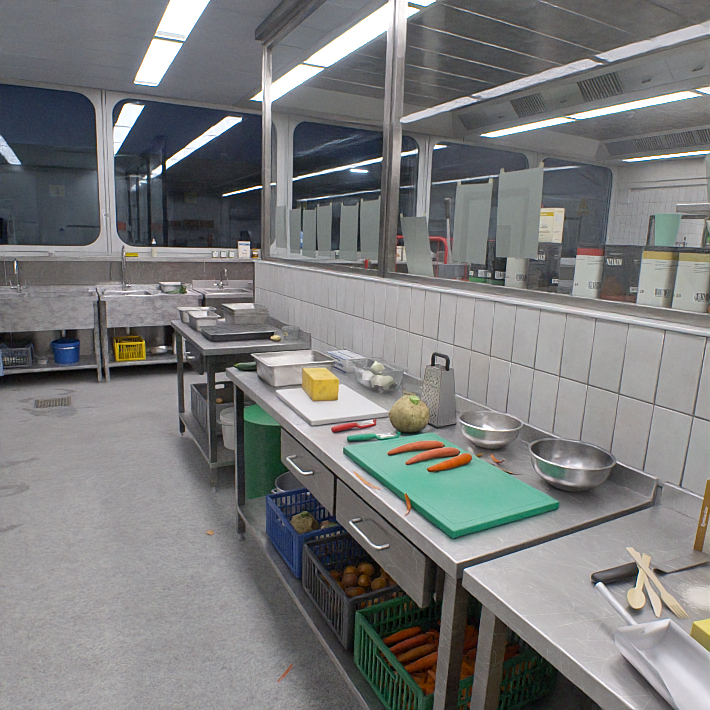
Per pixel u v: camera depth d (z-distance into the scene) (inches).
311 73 192.45
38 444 152.42
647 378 54.01
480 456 63.58
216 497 125.96
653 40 173.23
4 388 205.29
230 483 133.49
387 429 71.76
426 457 59.45
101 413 181.32
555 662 33.28
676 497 51.06
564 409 63.79
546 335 65.54
